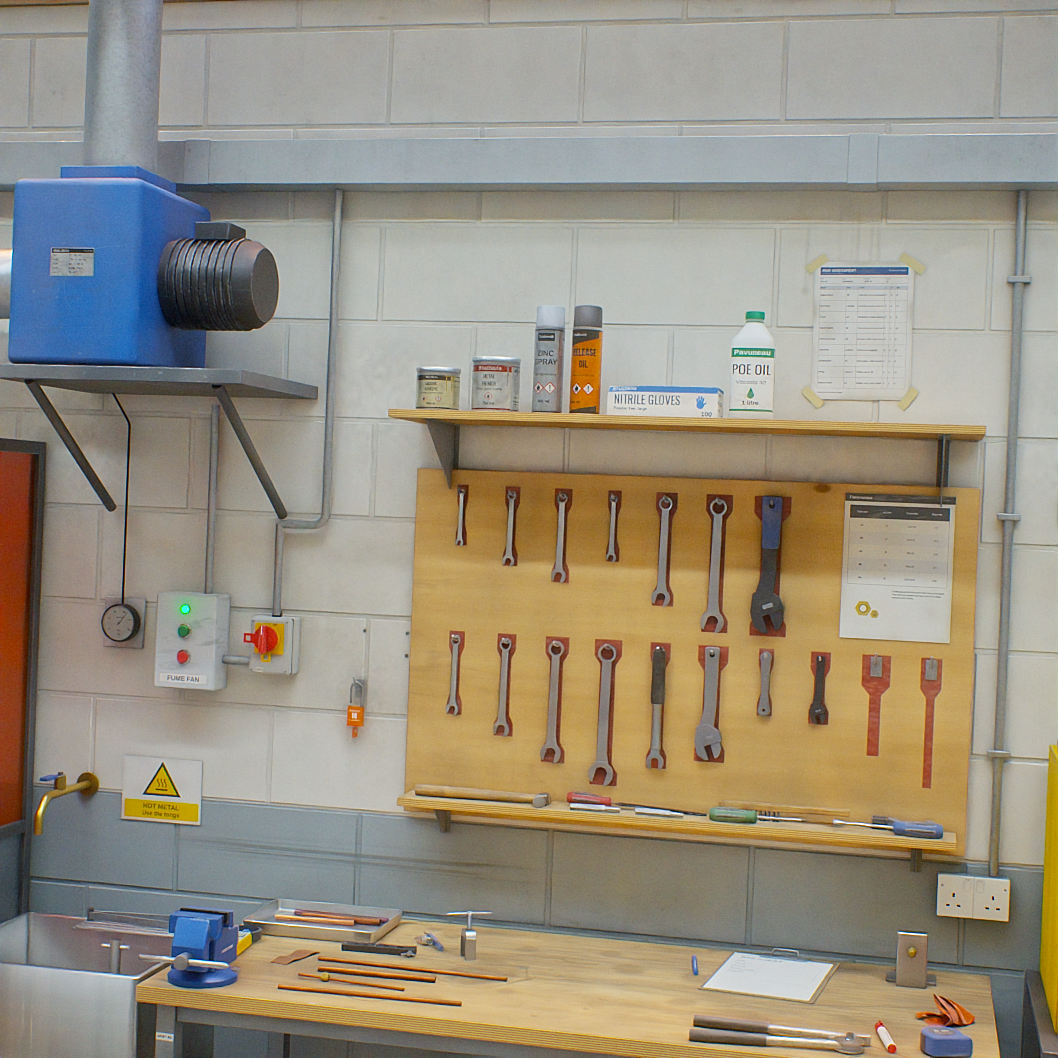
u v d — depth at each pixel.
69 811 4.146
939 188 3.666
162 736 4.094
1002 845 3.667
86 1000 3.526
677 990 3.423
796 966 3.626
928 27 3.702
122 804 4.112
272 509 4.033
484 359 3.730
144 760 4.100
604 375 3.859
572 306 3.878
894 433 3.538
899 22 3.716
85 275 3.658
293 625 3.974
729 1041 3.083
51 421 3.811
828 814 3.684
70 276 3.666
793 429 3.544
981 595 3.678
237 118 4.053
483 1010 3.233
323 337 4.006
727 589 3.778
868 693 3.710
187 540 4.080
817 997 3.413
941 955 3.696
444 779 3.920
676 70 3.824
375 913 3.889
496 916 3.913
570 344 3.876
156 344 3.735
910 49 3.711
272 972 3.433
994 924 3.671
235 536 4.053
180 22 4.084
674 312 3.824
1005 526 3.648
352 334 3.990
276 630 3.951
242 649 4.049
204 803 4.070
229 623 4.056
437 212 3.945
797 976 3.547
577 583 3.852
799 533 3.743
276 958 3.523
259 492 4.040
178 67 4.085
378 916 3.886
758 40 3.784
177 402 4.086
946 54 3.694
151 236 3.689
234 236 3.770
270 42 4.035
